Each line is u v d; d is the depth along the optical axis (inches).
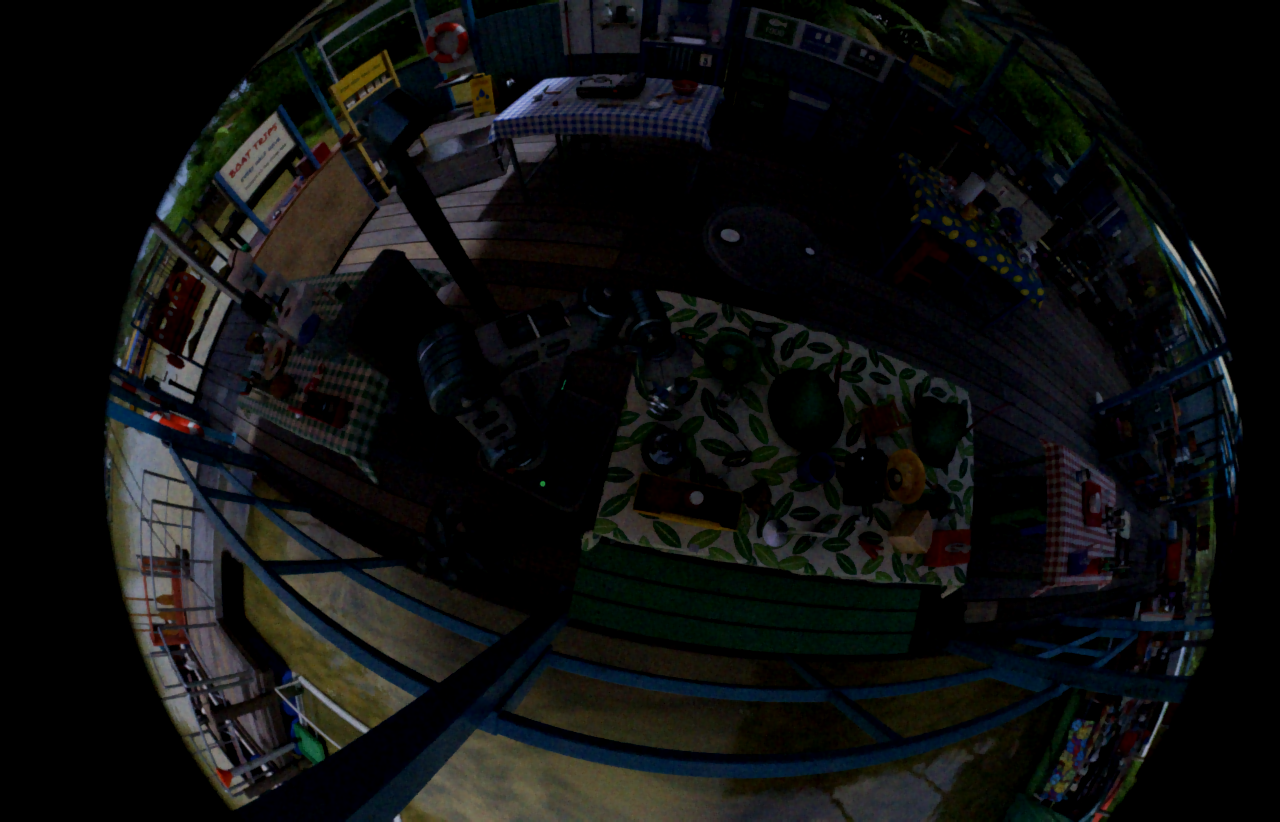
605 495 33.90
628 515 33.68
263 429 57.61
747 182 83.23
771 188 83.47
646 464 34.15
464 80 76.85
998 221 47.63
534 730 20.66
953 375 74.78
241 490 35.09
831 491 35.58
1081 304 94.94
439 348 13.78
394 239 72.85
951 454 37.70
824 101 69.99
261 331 63.70
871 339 74.20
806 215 81.97
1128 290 75.36
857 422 37.45
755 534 34.11
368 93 39.29
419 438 62.04
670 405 34.27
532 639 31.86
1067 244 83.34
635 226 76.13
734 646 42.46
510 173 79.67
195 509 36.50
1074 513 38.38
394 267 18.56
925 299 79.58
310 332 26.83
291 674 56.67
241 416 57.03
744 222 43.22
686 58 64.28
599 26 60.06
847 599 44.62
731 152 86.79
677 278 73.27
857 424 37.40
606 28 61.22
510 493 61.34
